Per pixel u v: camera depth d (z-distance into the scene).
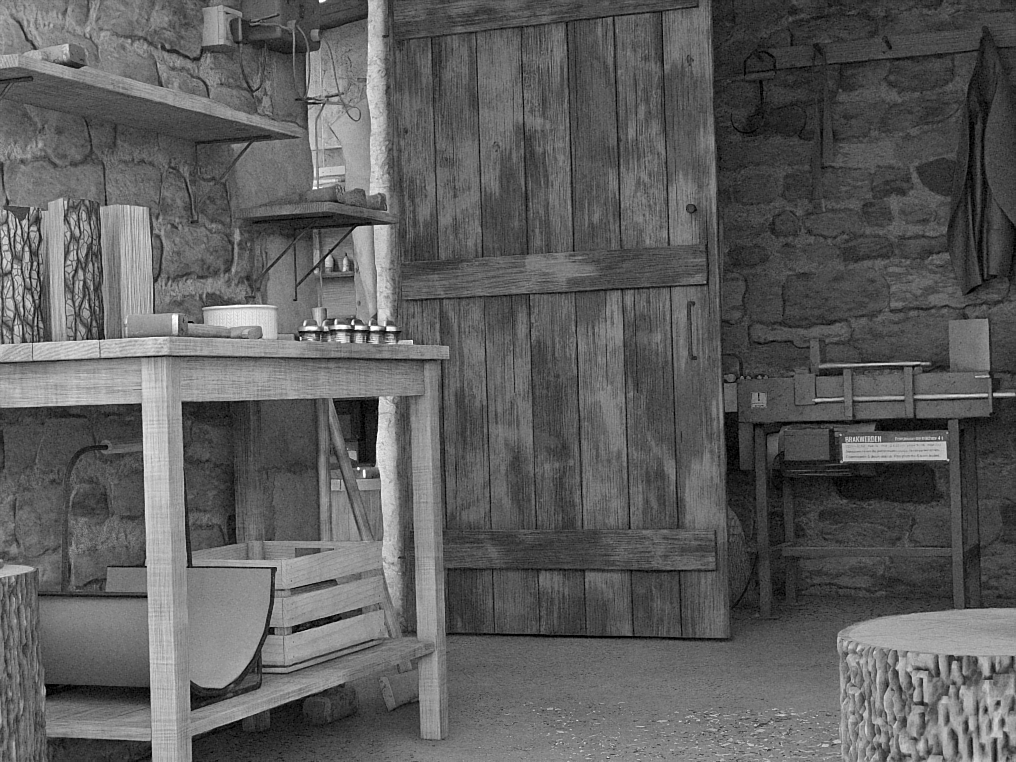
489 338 5.208
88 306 2.941
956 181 5.661
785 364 6.012
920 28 5.840
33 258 3.028
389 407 5.377
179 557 2.796
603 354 5.081
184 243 3.776
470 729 3.790
